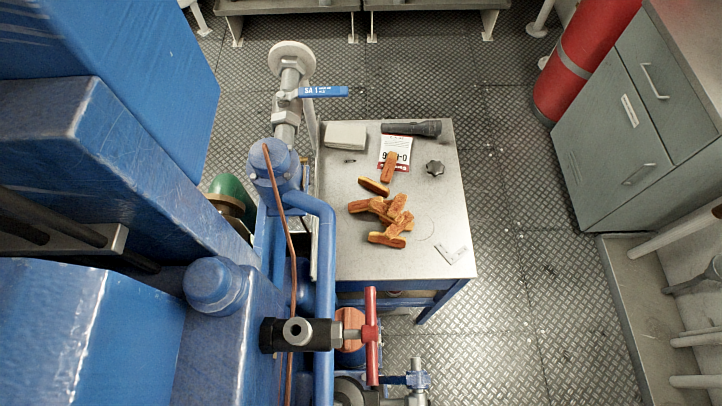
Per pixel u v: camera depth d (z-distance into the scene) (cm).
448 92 218.1
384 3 216.7
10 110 20.5
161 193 28.8
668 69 115.3
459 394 143.9
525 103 213.4
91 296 25.2
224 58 235.0
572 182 174.3
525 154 196.6
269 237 72.6
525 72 225.1
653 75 121.8
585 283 163.6
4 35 19.1
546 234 175.0
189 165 33.6
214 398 33.8
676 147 113.4
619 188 141.1
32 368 21.8
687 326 151.8
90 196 26.3
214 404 33.6
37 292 23.3
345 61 231.6
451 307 159.9
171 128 30.5
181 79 32.3
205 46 240.9
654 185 126.6
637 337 151.8
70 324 23.8
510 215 180.2
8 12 17.8
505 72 225.3
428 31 243.9
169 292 38.5
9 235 30.3
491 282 164.7
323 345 39.6
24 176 23.4
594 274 165.4
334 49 237.0
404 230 84.3
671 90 114.5
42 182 24.2
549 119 201.2
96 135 21.6
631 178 134.3
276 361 46.9
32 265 23.6
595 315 157.0
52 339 22.9
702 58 107.9
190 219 33.6
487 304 160.2
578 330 154.3
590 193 160.2
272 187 57.6
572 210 180.7
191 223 33.8
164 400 32.8
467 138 202.1
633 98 131.9
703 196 135.6
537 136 202.1
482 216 180.0
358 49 236.6
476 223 178.3
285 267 85.5
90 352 24.1
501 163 194.2
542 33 239.9
